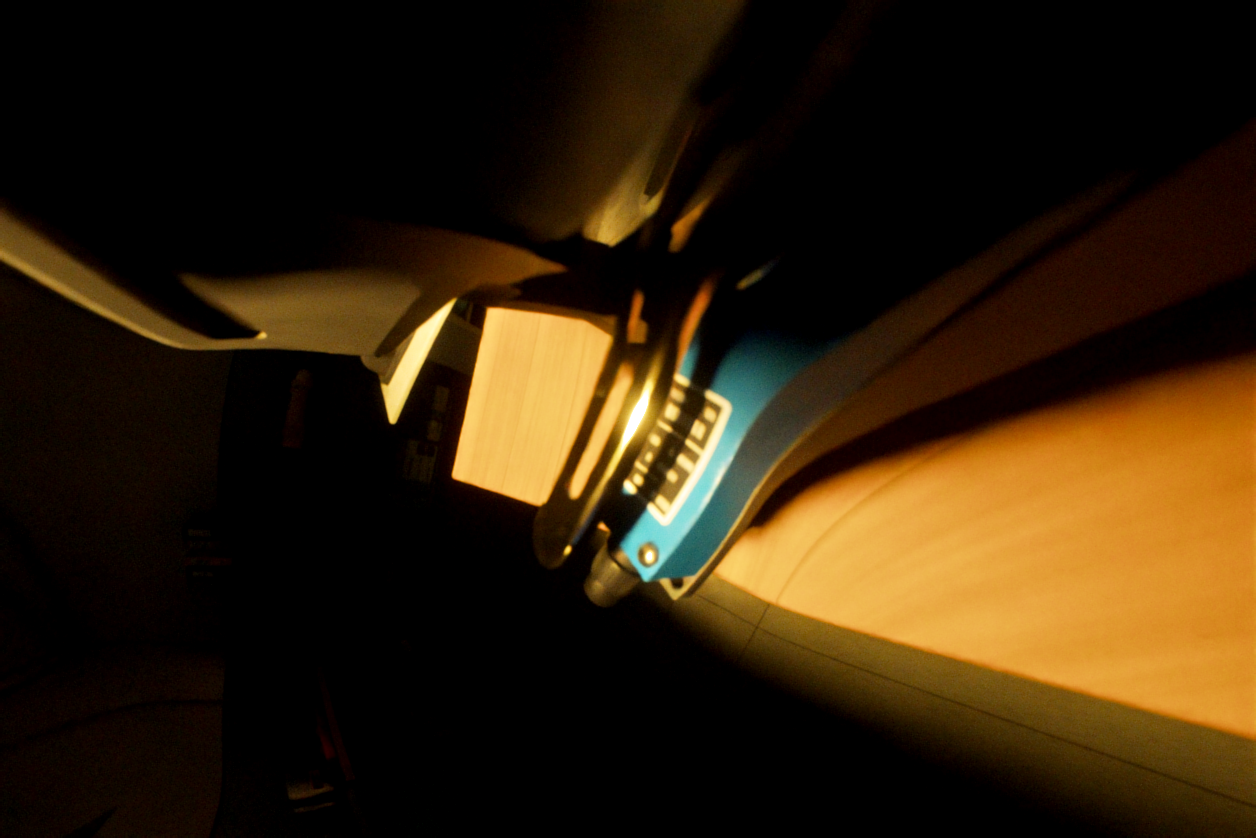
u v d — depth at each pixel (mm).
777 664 454
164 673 1410
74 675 1189
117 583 1342
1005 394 54
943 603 55
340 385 1227
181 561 1620
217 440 1533
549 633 1169
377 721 1743
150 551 1456
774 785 458
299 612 2254
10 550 1064
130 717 1069
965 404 55
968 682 358
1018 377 54
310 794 887
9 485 1021
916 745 378
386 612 2732
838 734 409
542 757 1124
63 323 949
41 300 925
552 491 53
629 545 51
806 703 426
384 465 2217
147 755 956
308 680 1823
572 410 166
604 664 939
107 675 1220
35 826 806
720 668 574
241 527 1803
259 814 900
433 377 1648
